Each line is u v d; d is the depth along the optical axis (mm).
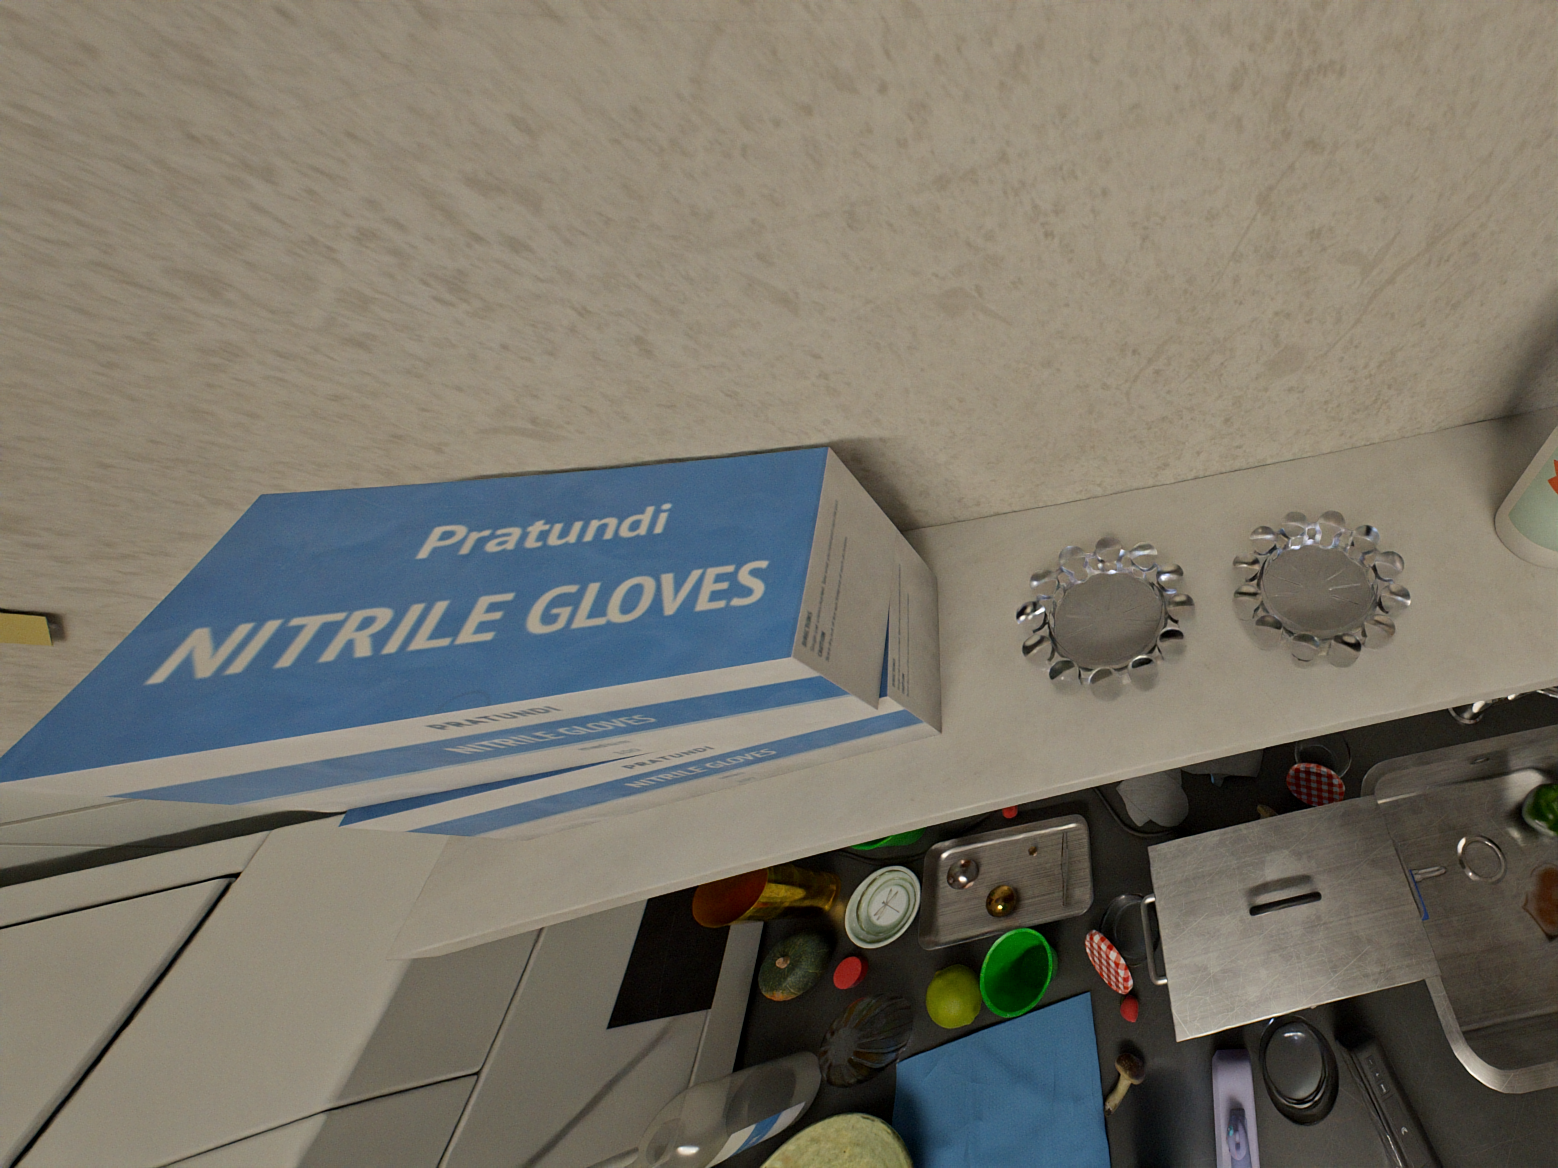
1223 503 440
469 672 241
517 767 280
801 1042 760
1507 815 1019
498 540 272
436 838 535
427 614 255
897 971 789
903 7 223
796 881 751
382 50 221
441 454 334
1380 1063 649
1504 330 399
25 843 554
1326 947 605
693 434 344
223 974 499
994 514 444
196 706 239
